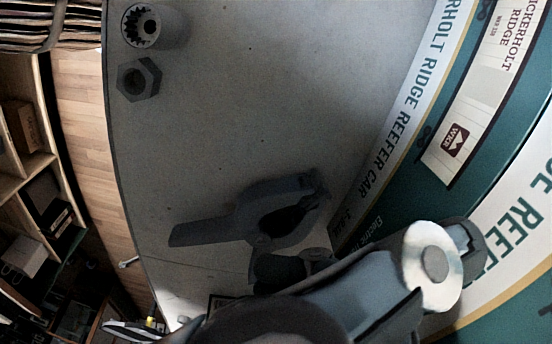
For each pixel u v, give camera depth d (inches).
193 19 4.80
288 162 7.60
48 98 35.18
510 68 2.51
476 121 3.34
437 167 4.31
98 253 74.00
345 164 7.71
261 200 7.06
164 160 7.39
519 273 2.04
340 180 8.14
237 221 7.56
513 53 2.40
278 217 9.23
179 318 16.89
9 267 33.31
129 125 6.50
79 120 40.87
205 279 12.55
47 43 11.61
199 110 6.37
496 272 2.43
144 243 10.35
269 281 3.59
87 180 51.43
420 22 4.74
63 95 36.79
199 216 9.10
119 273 83.38
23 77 28.78
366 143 7.20
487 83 3.05
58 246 48.59
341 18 4.87
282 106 6.40
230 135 6.93
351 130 6.91
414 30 4.90
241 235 7.94
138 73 5.53
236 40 5.22
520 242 2.16
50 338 75.69
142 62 4.88
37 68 28.63
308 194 7.05
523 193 2.26
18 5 7.49
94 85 36.63
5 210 30.32
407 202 5.13
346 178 8.09
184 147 7.11
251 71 5.75
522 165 2.32
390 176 6.03
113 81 5.57
